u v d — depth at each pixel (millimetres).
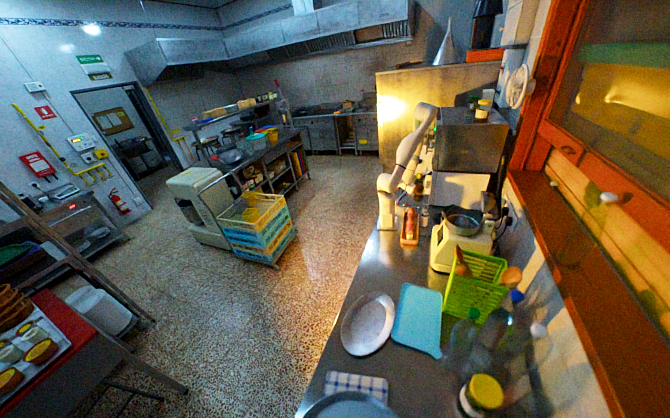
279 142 3025
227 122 5230
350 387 701
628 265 576
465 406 590
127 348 1667
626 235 601
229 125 5296
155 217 3661
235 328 1802
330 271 2181
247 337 1725
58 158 2721
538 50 892
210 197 2246
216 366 1565
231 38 3759
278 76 4915
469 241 878
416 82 1616
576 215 825
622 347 450
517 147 1097
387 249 1212
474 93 1515
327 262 2285
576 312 531
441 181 1342
